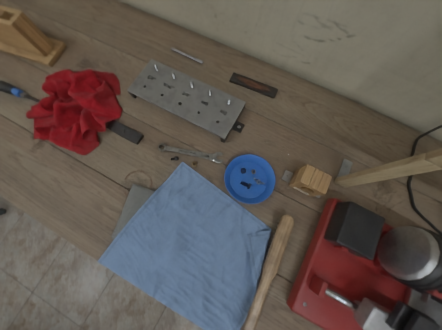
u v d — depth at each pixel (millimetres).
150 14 563
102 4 574
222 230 405
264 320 364
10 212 1286
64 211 416
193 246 396
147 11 564
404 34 318
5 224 1265
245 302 370
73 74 431
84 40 538
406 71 367
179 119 473
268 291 377
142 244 387
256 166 440
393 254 306
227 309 367
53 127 454
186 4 480
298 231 406
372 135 464
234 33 488
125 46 532
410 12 290
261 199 406
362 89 450
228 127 435
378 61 378
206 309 367
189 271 385
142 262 387
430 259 253
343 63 418
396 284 343
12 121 475
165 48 530
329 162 446
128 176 436
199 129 466
